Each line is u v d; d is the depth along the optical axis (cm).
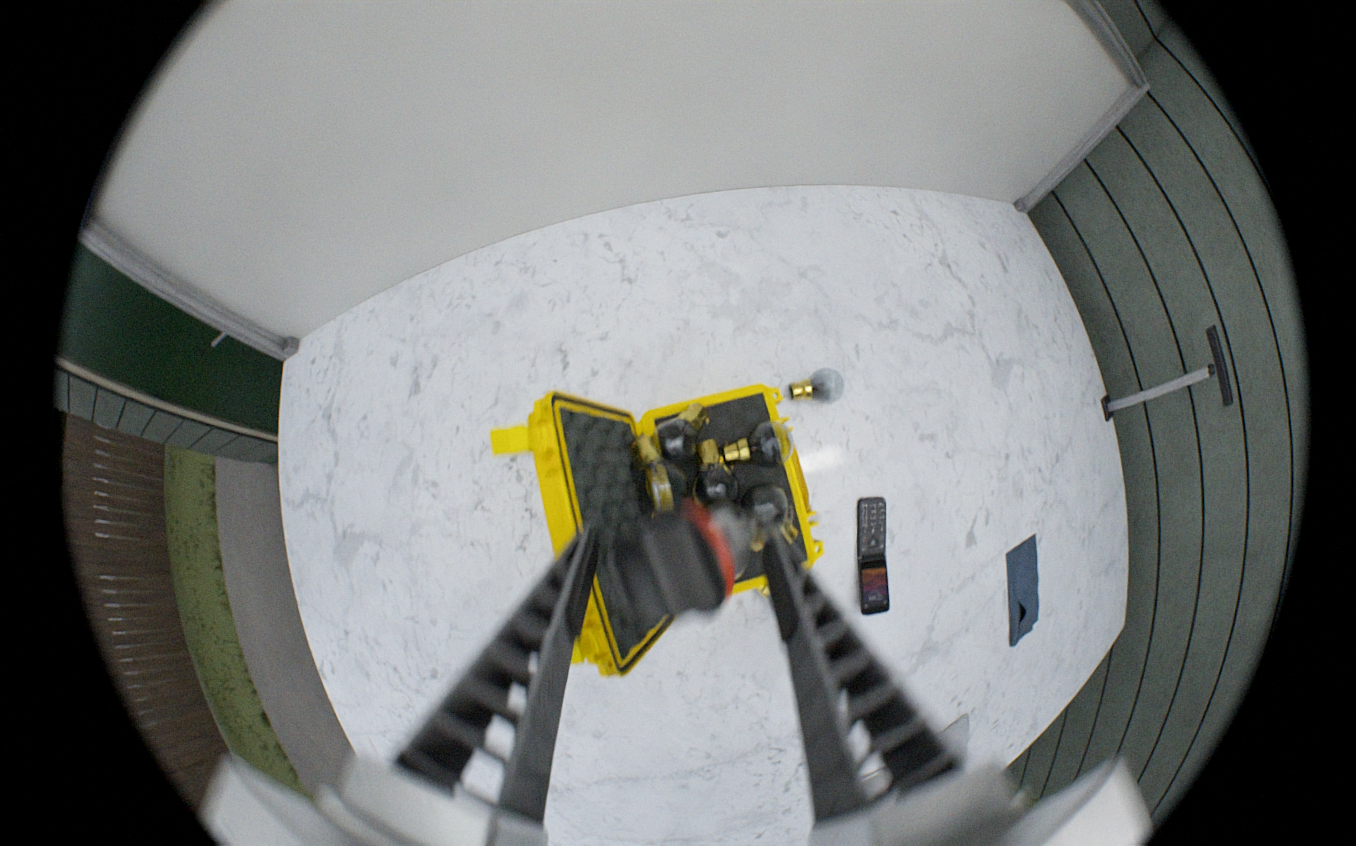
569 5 18.4
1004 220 58.3
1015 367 48.7
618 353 45.7
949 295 50.8
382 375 43.8
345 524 38.4
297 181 20.3
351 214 30.3
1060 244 58.9
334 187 25.0
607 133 36.7
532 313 46.5
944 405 46.1
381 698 32.3
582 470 24.7
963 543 41.6
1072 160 36.6
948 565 40.9
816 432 44.4
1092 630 36.5
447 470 41.4
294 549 36.2
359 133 21.0
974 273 52.7
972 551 41.4
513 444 21.2
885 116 38.3
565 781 32.1
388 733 30.5
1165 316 28.9
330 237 31.1
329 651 32.8
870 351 47.3
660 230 50.2
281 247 26.2
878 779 31.7
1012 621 37.6
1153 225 24.2
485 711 5.2
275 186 18.3
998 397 47.1
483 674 5.4
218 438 68.2
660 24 23.1
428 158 29.7
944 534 41.9
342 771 77.3
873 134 42.4
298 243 28.0
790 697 36.7
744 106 36.4
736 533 9.1
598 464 27.0
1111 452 46.4
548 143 35.4
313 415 41.7
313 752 75.7
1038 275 55.2
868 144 44.7
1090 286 52.8
